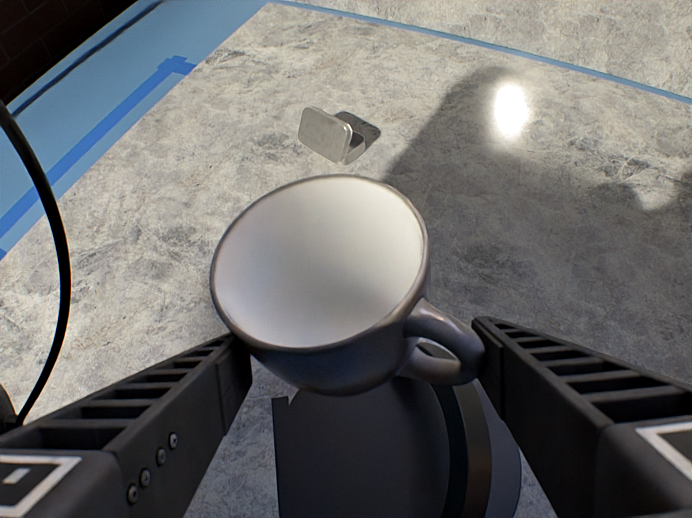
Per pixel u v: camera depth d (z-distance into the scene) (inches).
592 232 28.76
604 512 2.83
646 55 34.31
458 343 5.39
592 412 3.14
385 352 5.65
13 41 50.98
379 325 5.25
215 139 35.61
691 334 24.71
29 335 27.71
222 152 34.79
